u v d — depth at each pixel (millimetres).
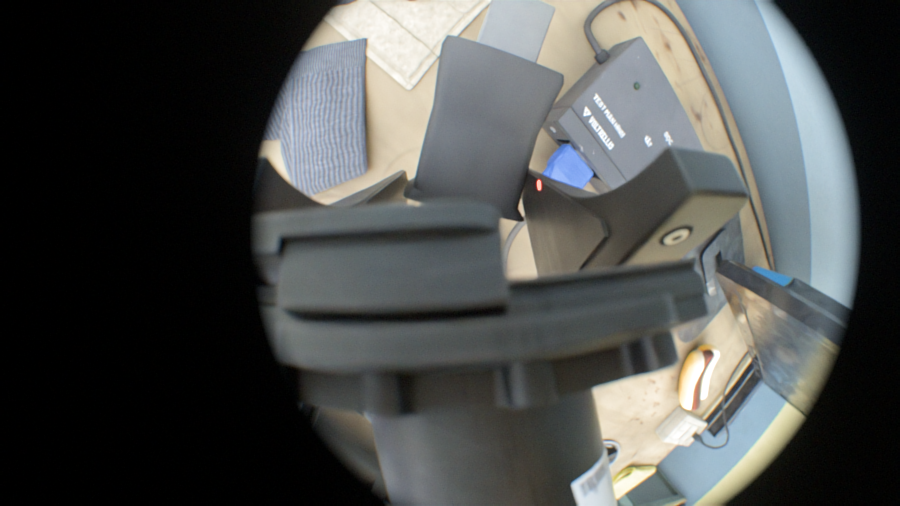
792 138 268
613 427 427
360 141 173
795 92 216
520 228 237
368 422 146
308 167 158
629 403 419
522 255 268
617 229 69
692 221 54
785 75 213
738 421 1081
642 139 228
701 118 308
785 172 320
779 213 394
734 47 245
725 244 369
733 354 545
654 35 253
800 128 245
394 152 199
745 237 418
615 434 440
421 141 205
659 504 819
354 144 171
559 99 238
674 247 65
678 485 1059
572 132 203
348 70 158
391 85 182
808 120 225
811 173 273
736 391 845
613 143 219
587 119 205
